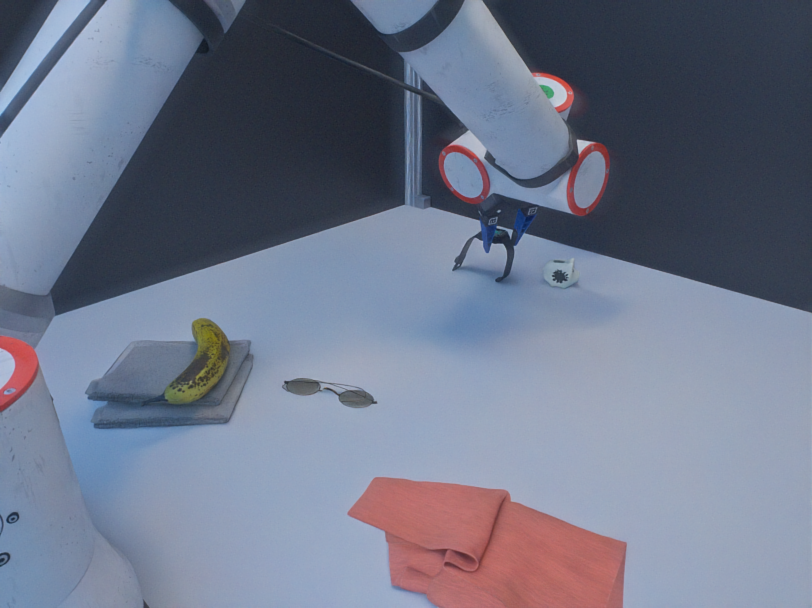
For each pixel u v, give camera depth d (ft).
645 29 3.130
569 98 2.435
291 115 3.657
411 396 2.378
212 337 2.378
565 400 2.354
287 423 2.226
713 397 2.373
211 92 3.239
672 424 2.220
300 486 1.935
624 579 1.623
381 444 2.119
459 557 1.614
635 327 2.887
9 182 1.313
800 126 2.802
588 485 1.938
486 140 1.861
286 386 2.427
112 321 2.945
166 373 2.347
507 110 1.730
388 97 4.200
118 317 2.983
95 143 1.386
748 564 1.668
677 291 3.250
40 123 1.322
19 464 1.035
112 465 2.025
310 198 3.962
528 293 3.228
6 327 1.352
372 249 3.812
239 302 3.132
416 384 2.454
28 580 1.095
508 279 3.393
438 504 1.836
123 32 1.359
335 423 2.225
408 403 2.336
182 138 3.198
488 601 1.505
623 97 3.322
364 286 3.310
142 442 2.131
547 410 2.296
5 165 1.310
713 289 3.272
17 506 1.045
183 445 2.116
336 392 2.385
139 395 2.217
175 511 1.841
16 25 2.527
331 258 3.677
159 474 1.986
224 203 3.502
